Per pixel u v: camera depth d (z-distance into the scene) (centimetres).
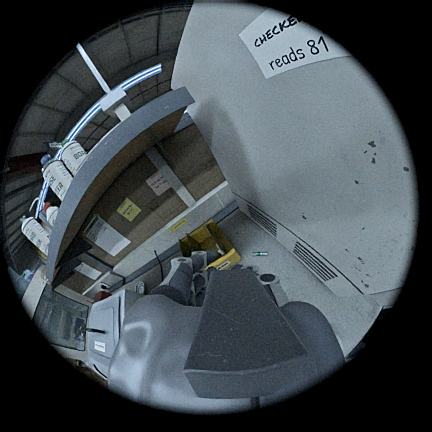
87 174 10.0
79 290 44.1
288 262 25.5
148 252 52.0
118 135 10.0
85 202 16.8
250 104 9.4
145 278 47.4
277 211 21.4
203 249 44.7
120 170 27.3
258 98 7.8
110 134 9.4
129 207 41.4
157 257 50.6
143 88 178.4
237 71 6.1
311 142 6.7
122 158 18.1
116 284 52.6
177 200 49.5
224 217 52.9
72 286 38.7
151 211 46.7
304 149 8.0
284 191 15.7
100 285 47.4
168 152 38.4
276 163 13.5
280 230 24.8
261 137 12.5
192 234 44.7
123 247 48.2
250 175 22.5
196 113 20.9
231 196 55.5
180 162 42.1
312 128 5.6
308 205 12.1
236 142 18.3
